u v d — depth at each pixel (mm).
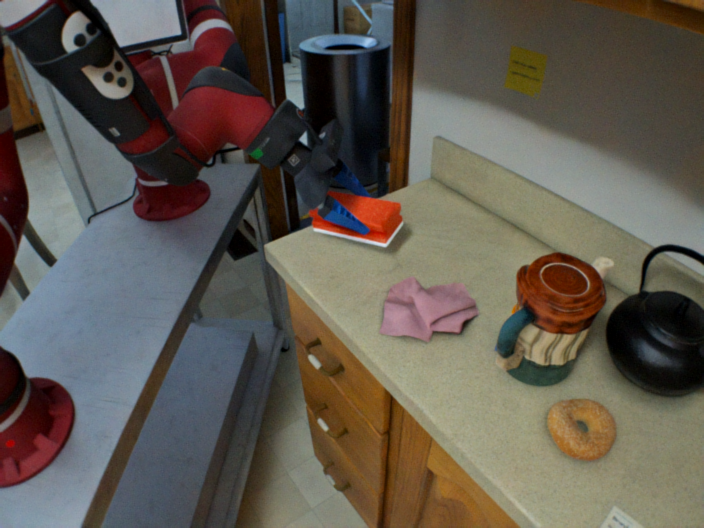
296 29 5454
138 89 496
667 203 617
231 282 2148
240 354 1490
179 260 975
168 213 1099
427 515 772
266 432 1538
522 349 563
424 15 863
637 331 546
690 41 493
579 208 744
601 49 605
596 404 534
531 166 809
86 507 556
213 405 1337
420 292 686
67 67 418
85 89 448
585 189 732
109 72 450
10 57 3316
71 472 596
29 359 760
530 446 523
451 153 943
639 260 674
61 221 2626
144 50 914
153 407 1329
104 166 1903
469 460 519
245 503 1341
